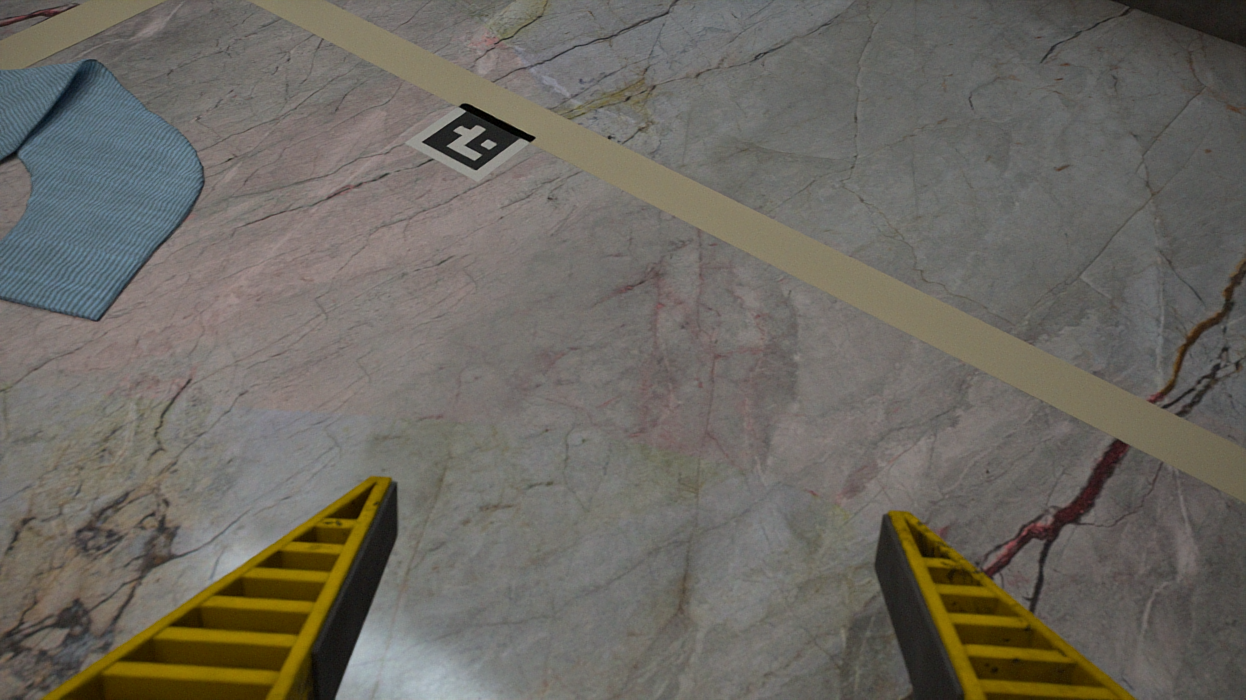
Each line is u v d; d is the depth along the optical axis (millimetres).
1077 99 626
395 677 347
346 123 544
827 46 640
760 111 587
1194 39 687
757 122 579
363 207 502
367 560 185
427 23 615
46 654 342
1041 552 405
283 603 166
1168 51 674
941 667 166
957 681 161
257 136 530
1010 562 400
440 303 464
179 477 391
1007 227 537
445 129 548
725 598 378
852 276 501
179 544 372
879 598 384
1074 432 448
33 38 568
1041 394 460
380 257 480
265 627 166
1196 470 439
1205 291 518
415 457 407
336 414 417
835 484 417
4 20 577
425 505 393
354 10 617
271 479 394
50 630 347
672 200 527
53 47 564
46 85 522
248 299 455
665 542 392
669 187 533
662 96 588
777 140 570
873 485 419
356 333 447
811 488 415
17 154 502
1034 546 406
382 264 477
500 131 552
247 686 149
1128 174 579
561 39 617
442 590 370
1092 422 452
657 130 566
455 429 418
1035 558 402
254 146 525
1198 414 461
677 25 640
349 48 590
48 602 354
